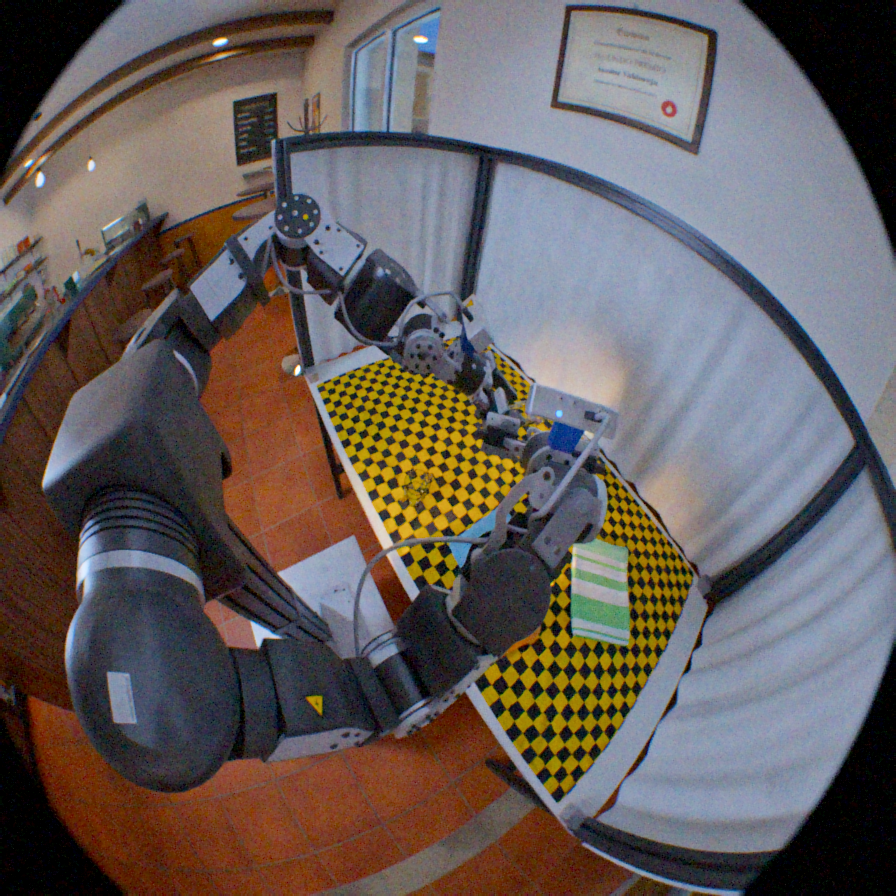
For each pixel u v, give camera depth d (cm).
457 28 60.5
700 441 56.8
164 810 36.0
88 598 6.1
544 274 85.2
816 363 20.5
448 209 88.2
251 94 190.8
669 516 71.0
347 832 60.4
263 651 15.2
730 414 47.3
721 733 21.3
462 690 22.0
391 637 25.1
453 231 95.0
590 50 35.7
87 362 95.9
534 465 28.1
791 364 28.8
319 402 86.8
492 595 19.7
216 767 6.9
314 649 17.8
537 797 44.1
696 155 32.7
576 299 77.7
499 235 92.2
